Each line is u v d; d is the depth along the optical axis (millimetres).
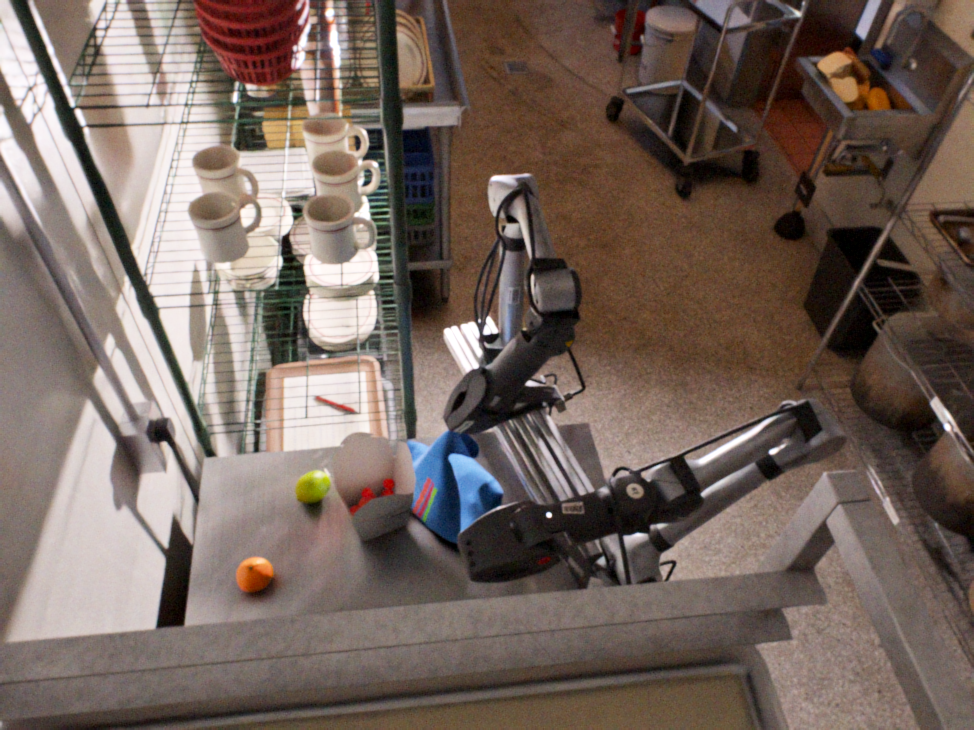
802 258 3430
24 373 891
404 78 2473
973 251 2110
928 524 2542
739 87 4183
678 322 3118
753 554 2436
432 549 1358
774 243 3492
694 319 3135
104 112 1213
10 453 845
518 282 1347
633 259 3366
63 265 1019
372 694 649
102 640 531
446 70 2666
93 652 525
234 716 639
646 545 1177
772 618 646
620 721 645
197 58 1738
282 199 1412
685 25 4087
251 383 2095
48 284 970
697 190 3735
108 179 1210
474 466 1453
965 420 2345
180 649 529
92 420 1077
